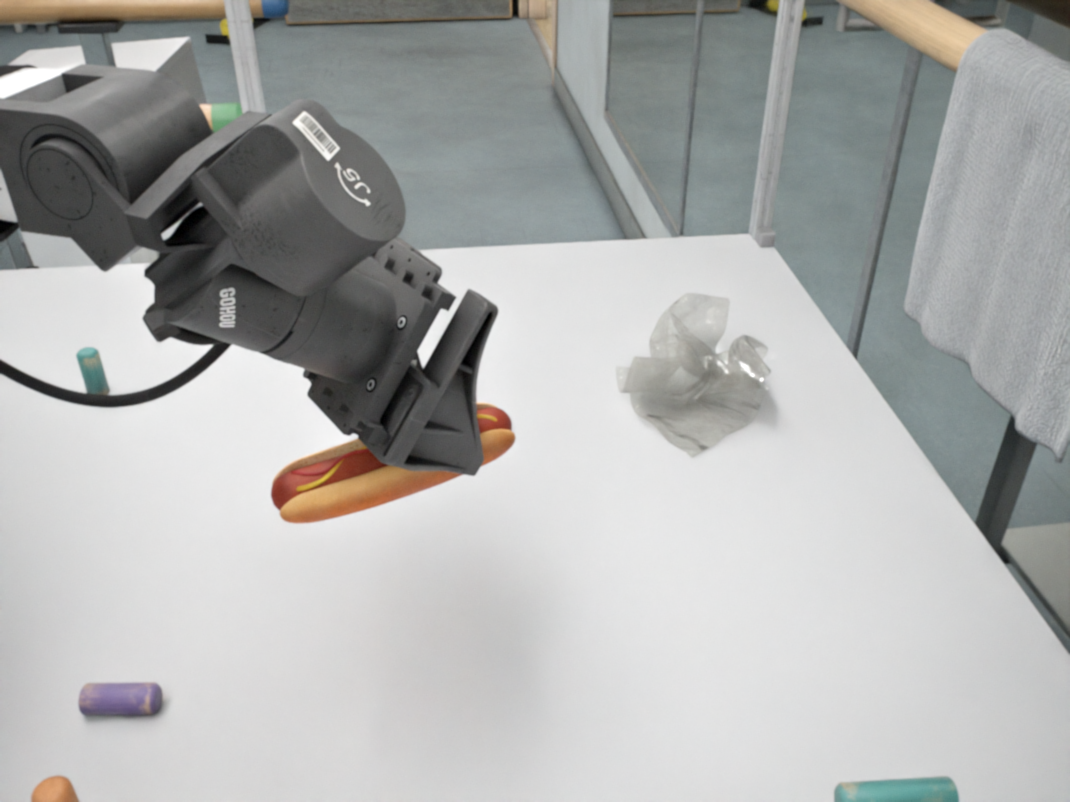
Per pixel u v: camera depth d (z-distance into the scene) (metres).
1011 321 0.811
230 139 0.428
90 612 0.673
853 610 0.678
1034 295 0.780
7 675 0.628
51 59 2.361
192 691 0.619
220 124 1.219
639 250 1.141
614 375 0.921
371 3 4.893
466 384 0.540
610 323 1.001
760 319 1.010
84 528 0.743
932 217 0.924
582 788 0.564
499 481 0.792
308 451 0.823
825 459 0.818
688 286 1.068
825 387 0.906
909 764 0.578
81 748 0.584
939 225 0.922
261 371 0.924
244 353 0.950
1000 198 0.823
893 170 1.247
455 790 0.562
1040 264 0.769
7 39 4.669
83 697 0.593
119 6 1.715
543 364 0.937
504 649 0.648
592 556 0.721
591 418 0.864
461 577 0.703
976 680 0.629
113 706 0.593
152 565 0.711
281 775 0.570
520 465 0.809
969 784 0.567
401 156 3.433
